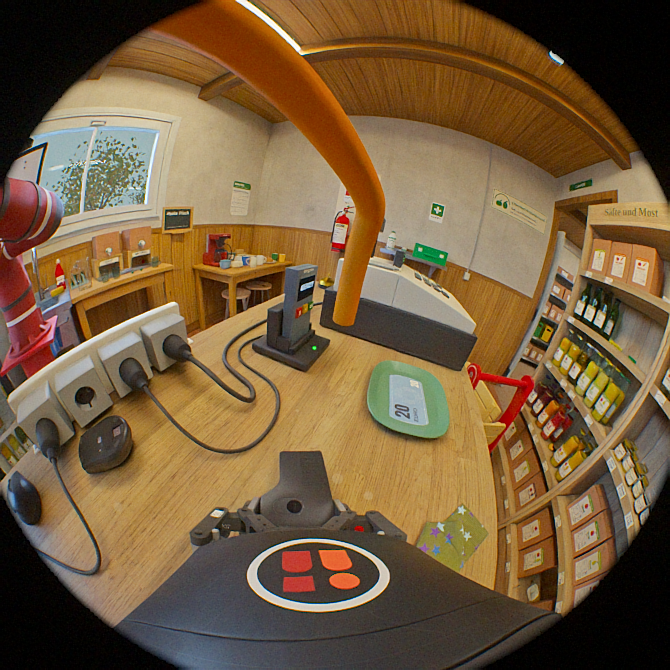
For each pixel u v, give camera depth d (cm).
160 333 26.2
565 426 61.7
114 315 108.4
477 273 171.3
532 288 149.0
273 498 15.3
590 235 44.8
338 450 25.0
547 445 66.9
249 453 22.0
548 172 82.2
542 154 65.4
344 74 68.9
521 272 149.2
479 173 125.5
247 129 141.6
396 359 47.7
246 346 42.1
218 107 93.5
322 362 42.0
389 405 33.3
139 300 129.8
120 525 7.4
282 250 240.2
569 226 143.3
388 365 42.8
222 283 226.7
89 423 14.9
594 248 44.8
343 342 50.6
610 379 35.1
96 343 17.8
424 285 48.3
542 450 64.4
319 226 212.2
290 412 29.4
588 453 35.7
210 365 34.5
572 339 75.5
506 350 186.9
